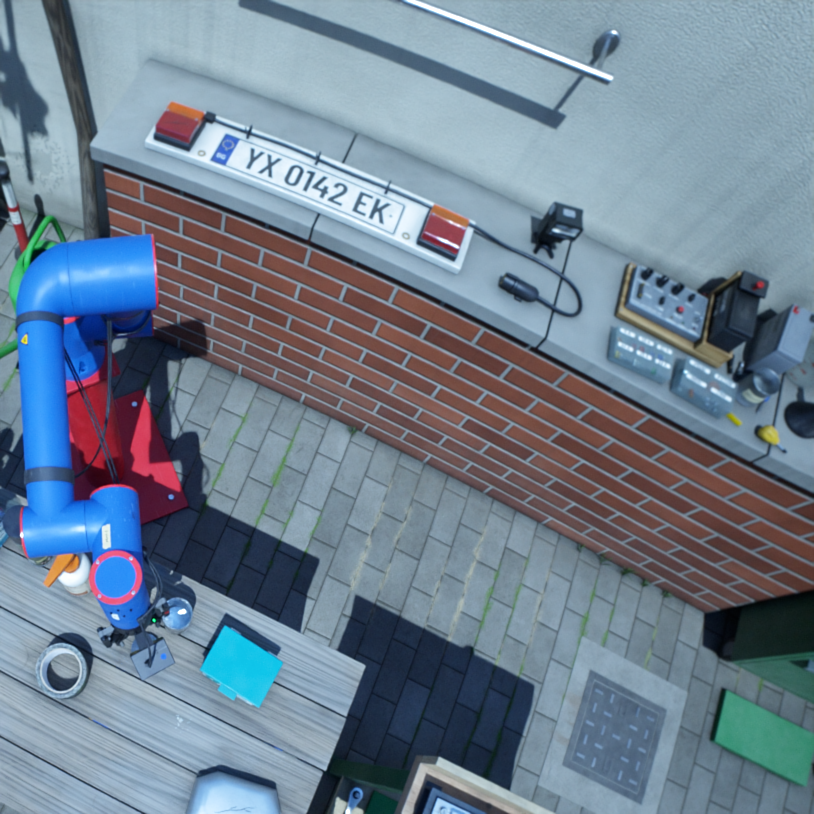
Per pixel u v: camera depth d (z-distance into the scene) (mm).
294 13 1328
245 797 1237
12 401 2315
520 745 2038
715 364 1379
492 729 2051
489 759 2031
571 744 2031
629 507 1837
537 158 1364
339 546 2186
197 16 1436
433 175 1509
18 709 1319
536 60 1184
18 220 2246
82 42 1644
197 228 1704
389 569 2167
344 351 1902
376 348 1815
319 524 2203
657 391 1378
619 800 1989
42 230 2049
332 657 1332
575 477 1856
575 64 1084
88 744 1303
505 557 2171
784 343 1299
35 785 1287
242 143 1501
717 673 2071
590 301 1429
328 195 1464
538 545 2178
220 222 1642
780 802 1973
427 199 1492
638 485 1726
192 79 1584
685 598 2101
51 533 941
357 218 1449
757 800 1976
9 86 1906
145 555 964
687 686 2064
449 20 1118
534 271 1447
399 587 2154
